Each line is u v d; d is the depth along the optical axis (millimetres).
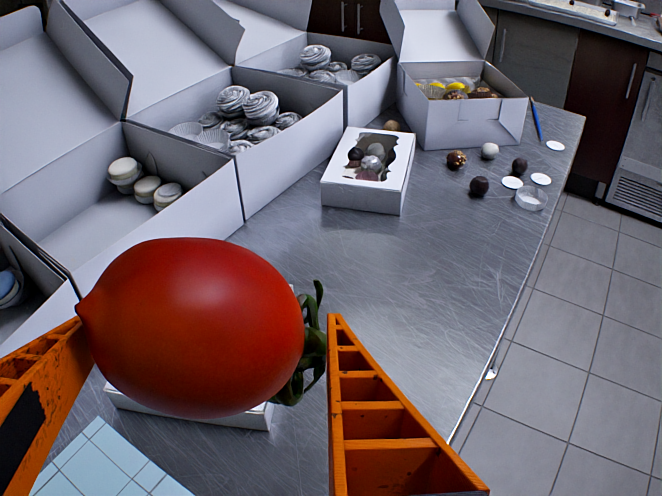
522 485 1207
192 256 126
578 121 930
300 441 430
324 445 426
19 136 626
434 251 627
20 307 560
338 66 1035
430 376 481
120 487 386
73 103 692
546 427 1343
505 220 674
